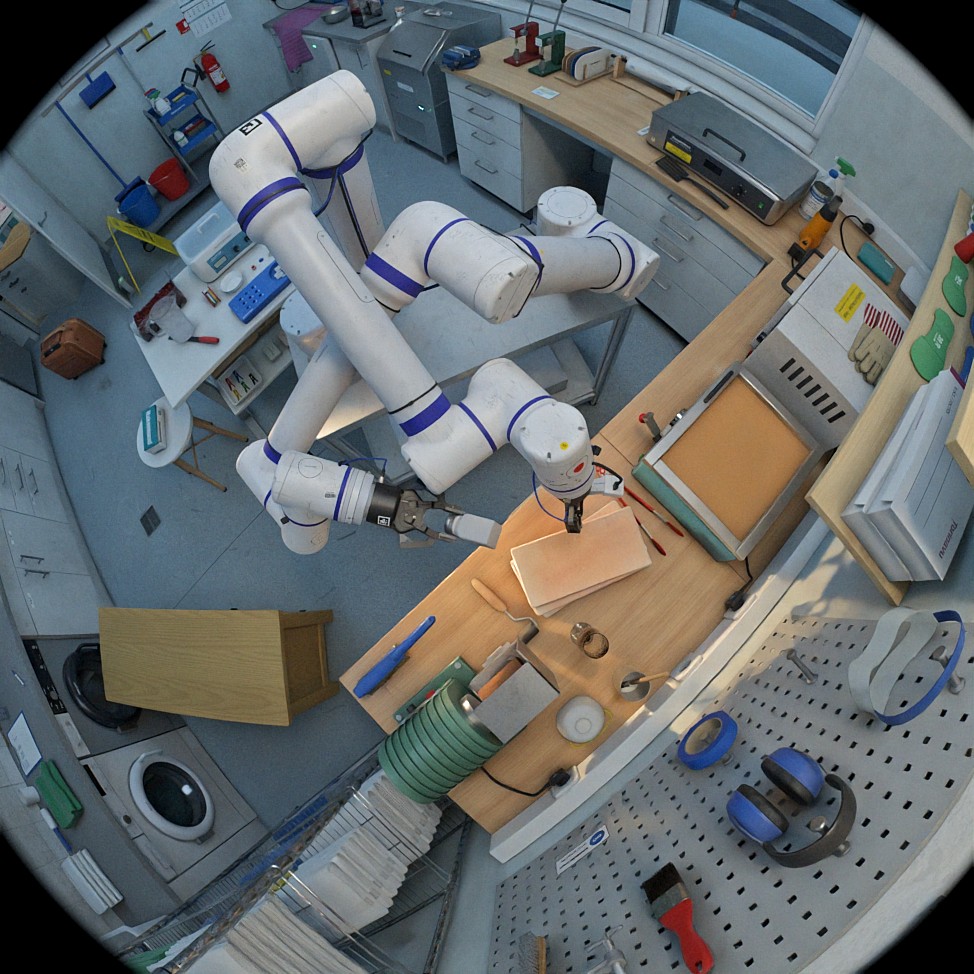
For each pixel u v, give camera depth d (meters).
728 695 0.812
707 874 0.435
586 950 0.397
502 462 2.107
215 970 0.352
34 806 0.963
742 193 1.254
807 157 1.273
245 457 0.855
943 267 0.684
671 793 0.678
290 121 0.482
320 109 0.491
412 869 1.234
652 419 1.055
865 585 0.703
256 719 1.403
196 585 2.066
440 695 0.857
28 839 0.772
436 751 0.785
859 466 0.609
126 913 0.892
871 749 0.405
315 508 0.759
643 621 1.081
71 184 1.895
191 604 2.048
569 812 0.914
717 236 1.421
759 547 1.098
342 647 1.977
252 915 0.477
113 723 1.429
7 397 1.919
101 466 2.243
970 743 0.248
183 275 1.558
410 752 0.794
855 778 0.375
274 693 1.420
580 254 0.833
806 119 1.212
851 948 0.176
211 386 1.858
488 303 0.650
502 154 1.939
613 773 0.929
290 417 0.807
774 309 1.231
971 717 0.271
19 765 1.028
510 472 2.096
